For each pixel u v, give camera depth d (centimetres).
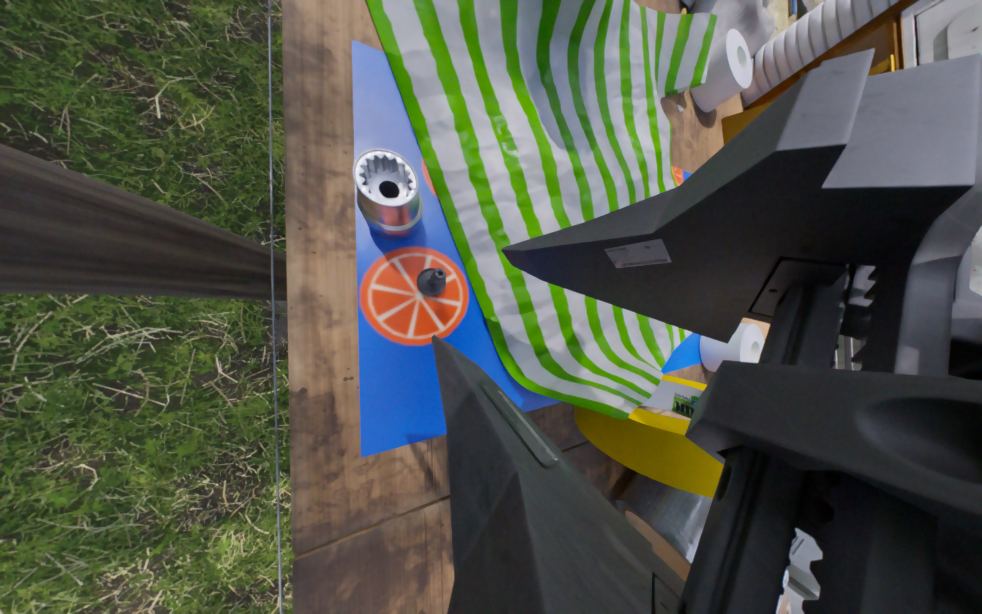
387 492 13.0
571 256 7.1
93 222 14.0
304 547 11.3
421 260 14.0
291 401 11.3
